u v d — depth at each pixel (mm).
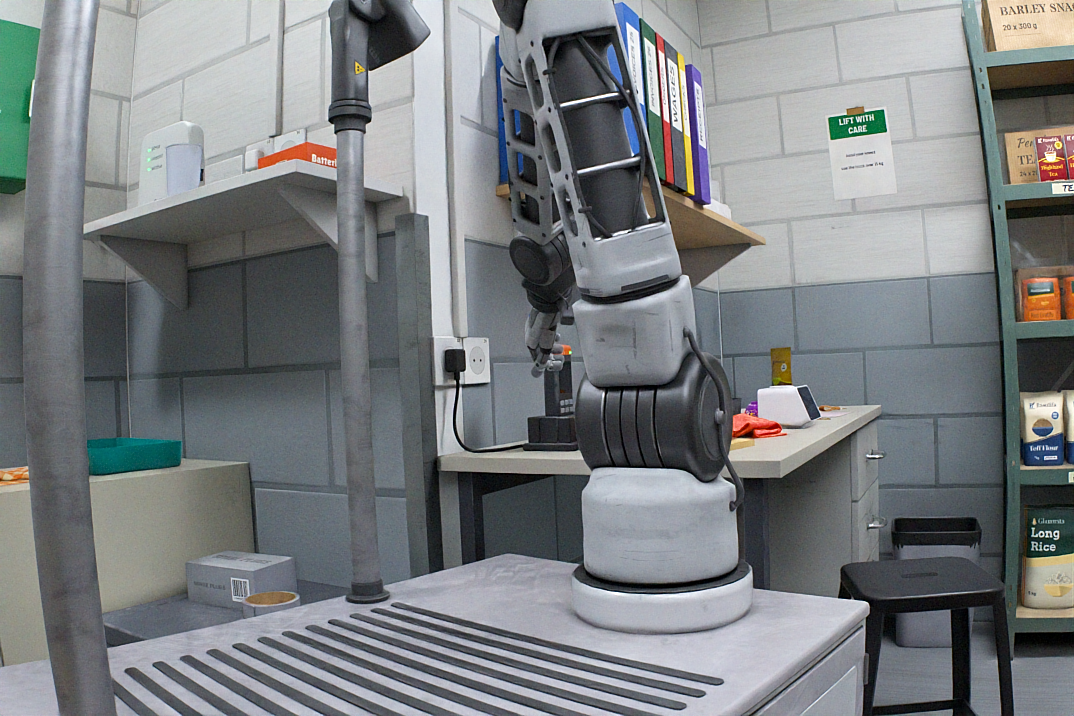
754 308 2743
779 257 2698
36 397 446
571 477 1794
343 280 903
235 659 687
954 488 2408
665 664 660
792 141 2667
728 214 2129
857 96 2551
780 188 2692
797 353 2670
